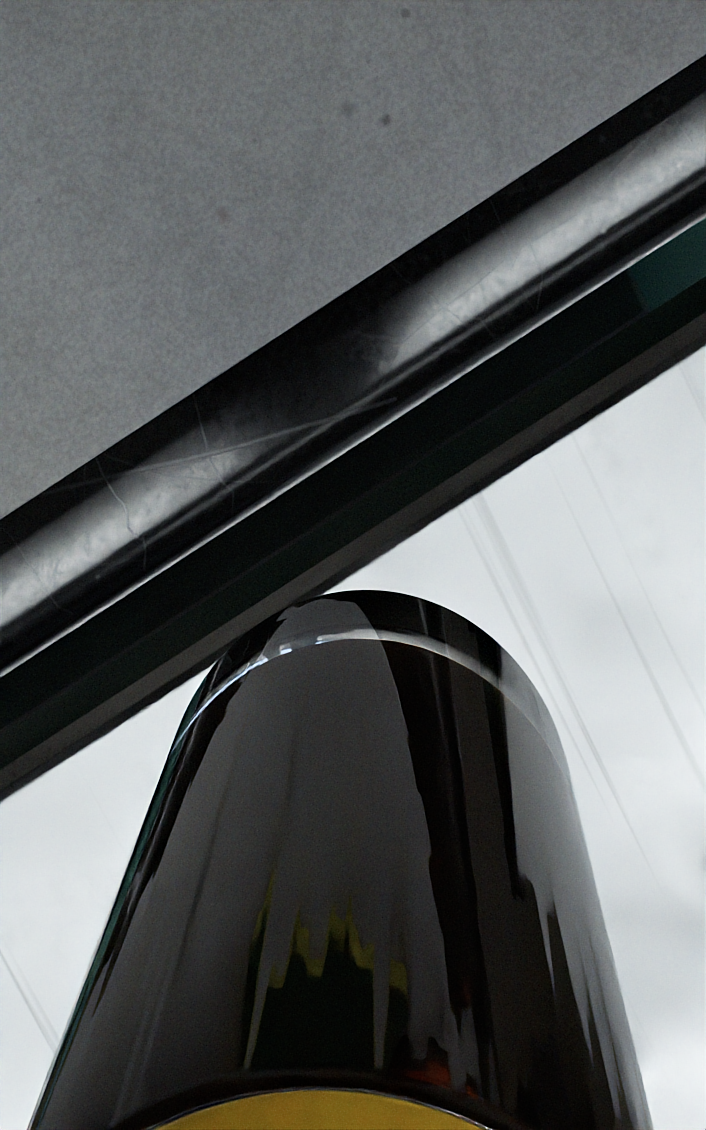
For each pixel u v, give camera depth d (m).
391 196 0.451
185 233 0.452
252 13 0.444
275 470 0.462
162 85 0.447
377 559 0.588
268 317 0.455
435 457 0.625
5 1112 0.612
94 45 0.445
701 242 1.088
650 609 0.591
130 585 0.468
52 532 0.462
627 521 0.587
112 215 0.451
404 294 0.454
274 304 0.454
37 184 0.450
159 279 0.453
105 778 0.597
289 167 0.450
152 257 0.452
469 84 0.447
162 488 0.461
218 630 0.604
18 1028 0.608
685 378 0.581
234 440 0.459
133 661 0.629
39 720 0.633
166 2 0.444
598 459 0.584
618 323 0.997
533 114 0.448
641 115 0.449
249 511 0.467
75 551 0.463
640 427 0.583
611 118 0.449
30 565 0.463
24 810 0.598
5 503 0.460
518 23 0.445
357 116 0.448
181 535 0.464
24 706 1.028
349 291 0.454
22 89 0.446
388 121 0.448
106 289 0.453
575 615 0.591
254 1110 0.243
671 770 0.598
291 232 0.452
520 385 1.003
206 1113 0.243
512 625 0.591
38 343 0.455
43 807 0.598
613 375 0.593
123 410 0.457
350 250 0.452
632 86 0.448
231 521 0.467
